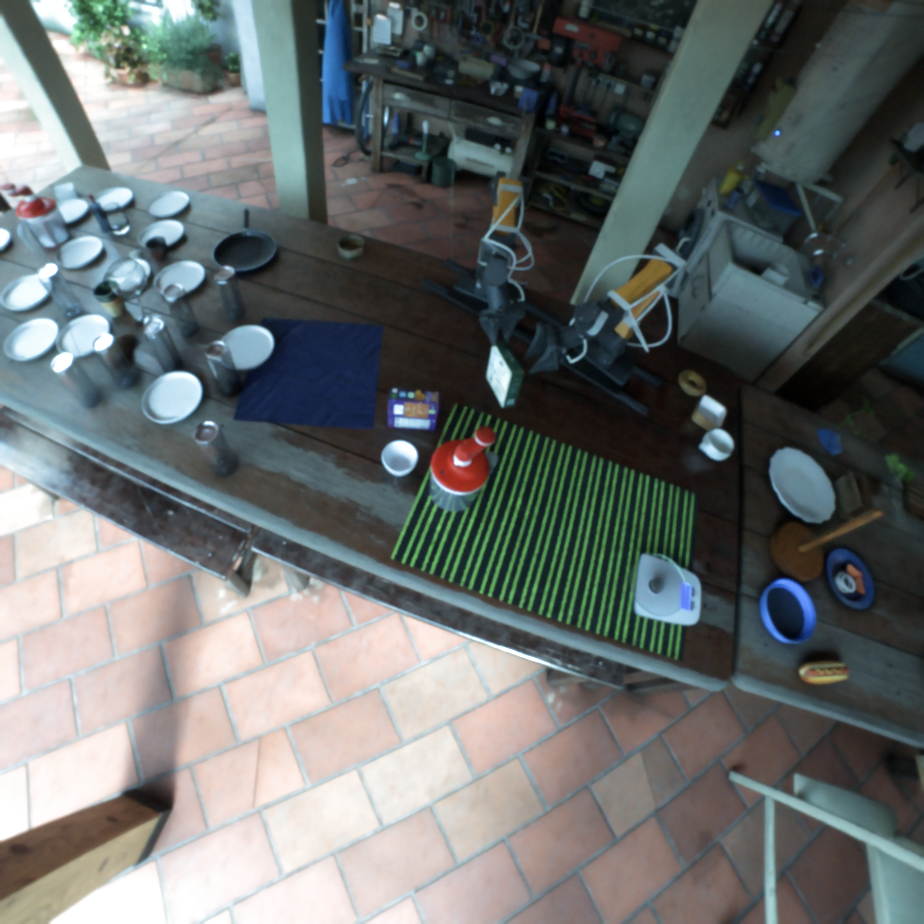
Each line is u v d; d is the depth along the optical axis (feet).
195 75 12.198
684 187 10.565
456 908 4.335
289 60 5.426
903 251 5.935
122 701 4.880
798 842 4.988
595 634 3.578
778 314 7.631
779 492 4.491
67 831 3.162
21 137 10.504
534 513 4.043
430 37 9.511
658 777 5.252
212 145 11.080
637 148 5.400
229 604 5.678
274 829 4.497
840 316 7.007
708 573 3.967
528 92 8.333
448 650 5.804
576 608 3.666
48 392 3.965
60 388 4.005
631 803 5.070
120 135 11.000
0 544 5.508
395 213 10.220
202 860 4.238
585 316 3.746
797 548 4.130
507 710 5.505
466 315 5.143
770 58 7.633
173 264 4.931
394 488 3.989
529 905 4.424
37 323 4.321
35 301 4.474
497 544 3.857
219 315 4.700
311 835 4.523
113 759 4.563
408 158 10.577
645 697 5.759
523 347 5.014
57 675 4.880
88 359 4.214
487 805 4.917
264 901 4.142
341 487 3.926
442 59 9.697
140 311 4.606
